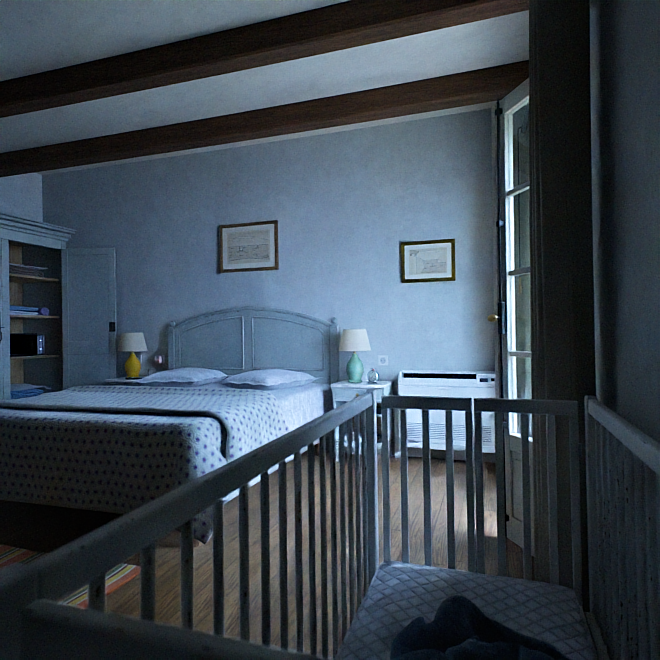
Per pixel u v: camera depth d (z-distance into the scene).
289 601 1.914
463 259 3.919
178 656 0.323
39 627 0.361
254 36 2.755
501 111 2.413
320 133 4.285
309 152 4.338
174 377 4.019
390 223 4.107
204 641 0.324
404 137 4.070
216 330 4.583
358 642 1.093
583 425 1.497
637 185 1.202
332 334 4.206
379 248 4.137
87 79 3.129
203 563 2.239
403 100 3.437
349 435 1.298
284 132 3.838
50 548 2.433
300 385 3.968
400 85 3.444
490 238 3.854
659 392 1.064
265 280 4.476
